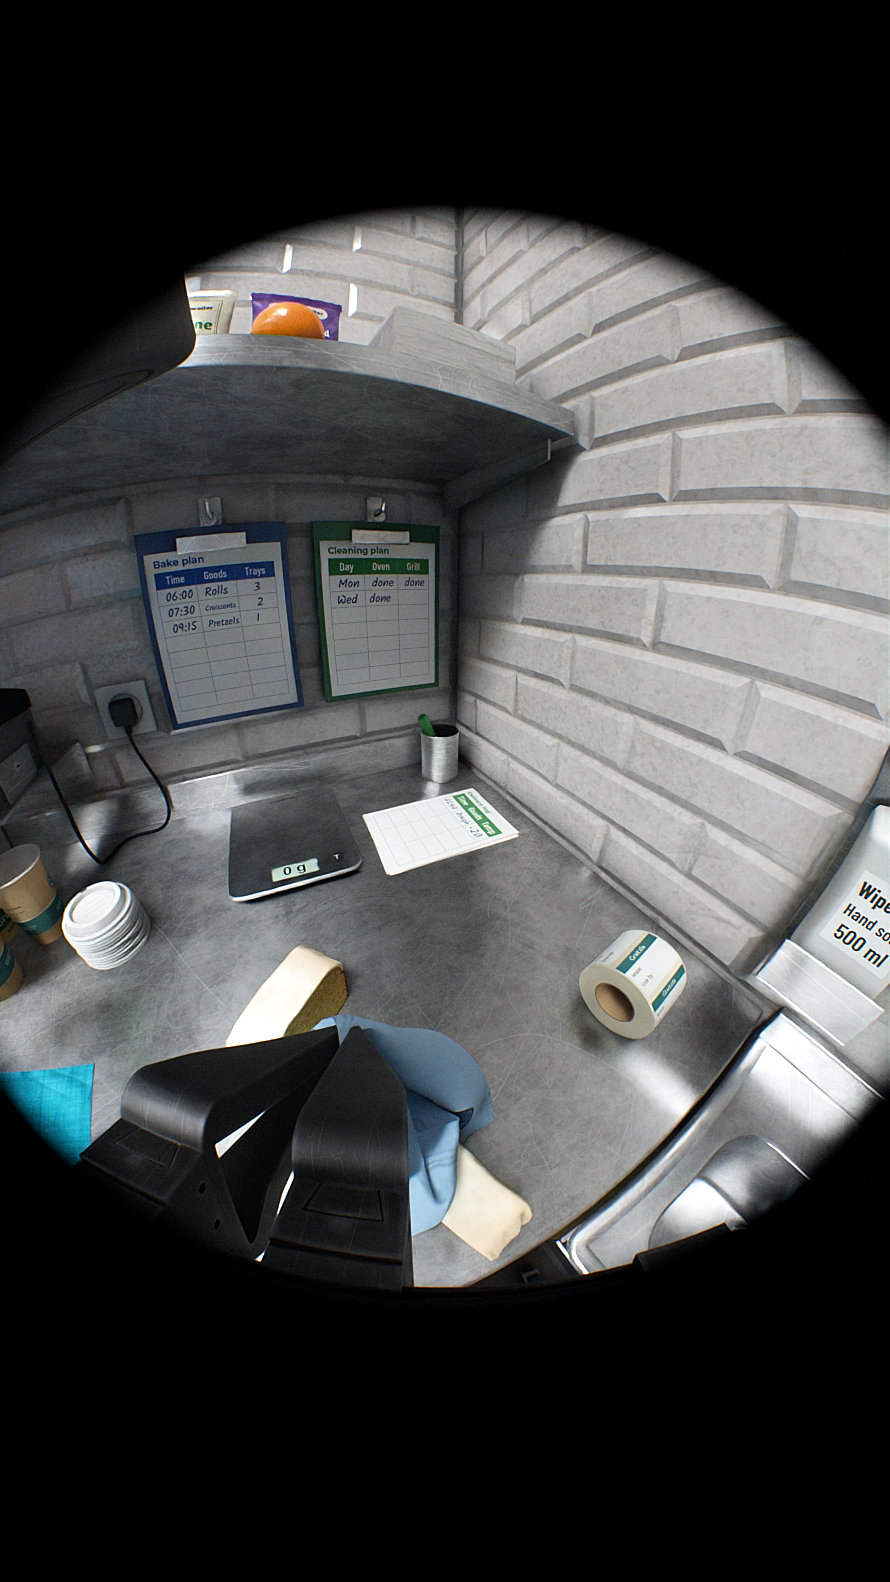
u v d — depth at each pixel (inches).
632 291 7.42
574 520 14.77
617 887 17.44
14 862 11.30
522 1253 4.78
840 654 7.20
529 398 10.92
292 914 15.48
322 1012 10.34
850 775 7.50
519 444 14.15
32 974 9.71
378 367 8.38
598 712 16.47
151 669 17.84
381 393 9.63
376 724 26.93
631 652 14.16
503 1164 7.09
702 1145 7.08
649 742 14.25
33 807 16.30
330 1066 2.68
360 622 22.34
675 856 13.92
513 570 19.55
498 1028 11.09
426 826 21.79
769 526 7.95
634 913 15.58
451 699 29.39
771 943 10.26
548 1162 7.03
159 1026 9.72
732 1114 7.70
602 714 16.27
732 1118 7.58
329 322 10.63
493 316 13.83
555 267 9.25
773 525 7.85
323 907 16.01
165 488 14.29
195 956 12.77
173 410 8.04
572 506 14.59
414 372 8.90
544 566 17.28
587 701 17.08
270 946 13.78
